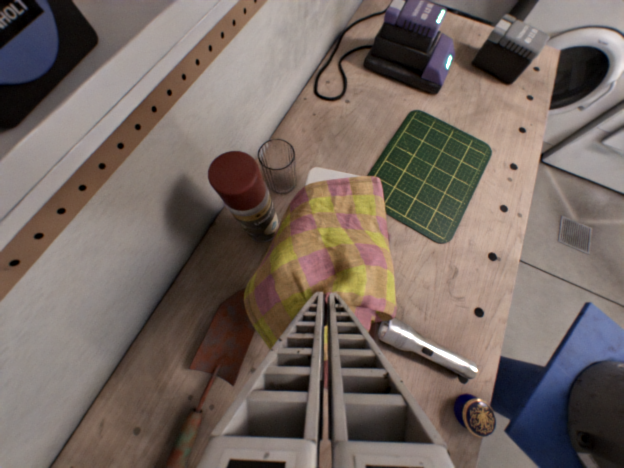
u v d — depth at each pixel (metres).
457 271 0.450
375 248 0.182
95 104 0.106
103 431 0.353
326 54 0.627
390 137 0.543
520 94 0.601
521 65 0.564
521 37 0.542
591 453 0.373
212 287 0.425
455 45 0.650
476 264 0.456
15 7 0.092
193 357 0.389
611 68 1.086
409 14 0.499
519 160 0.537
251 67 0.373
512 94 0.600
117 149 0.216
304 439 0.052
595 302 1.344
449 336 0.413
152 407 0.365
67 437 0.348
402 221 0.475
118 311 0.336
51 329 0.255
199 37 0.139
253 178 0.272
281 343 0.091
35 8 0.097
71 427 0.347
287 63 0.467
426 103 0.580
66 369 0.296
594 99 1.243
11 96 0.102
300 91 0.578
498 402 0.605
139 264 0.334
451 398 0.384
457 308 0.429
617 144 1.304
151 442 0.351
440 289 0.438
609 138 1.299
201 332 0.401
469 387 0.389
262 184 0.300
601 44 1.033
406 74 0.572
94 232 0.254
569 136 1.464
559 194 1.560
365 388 0.074
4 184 0.090
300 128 0.542
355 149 0.529
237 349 0.386
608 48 1.034
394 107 0.572
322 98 0.568
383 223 0.229
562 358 0.439
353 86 0.588
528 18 1.095
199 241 0.452
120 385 0.373
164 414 0.363
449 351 0.381
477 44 0.655
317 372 0.074
